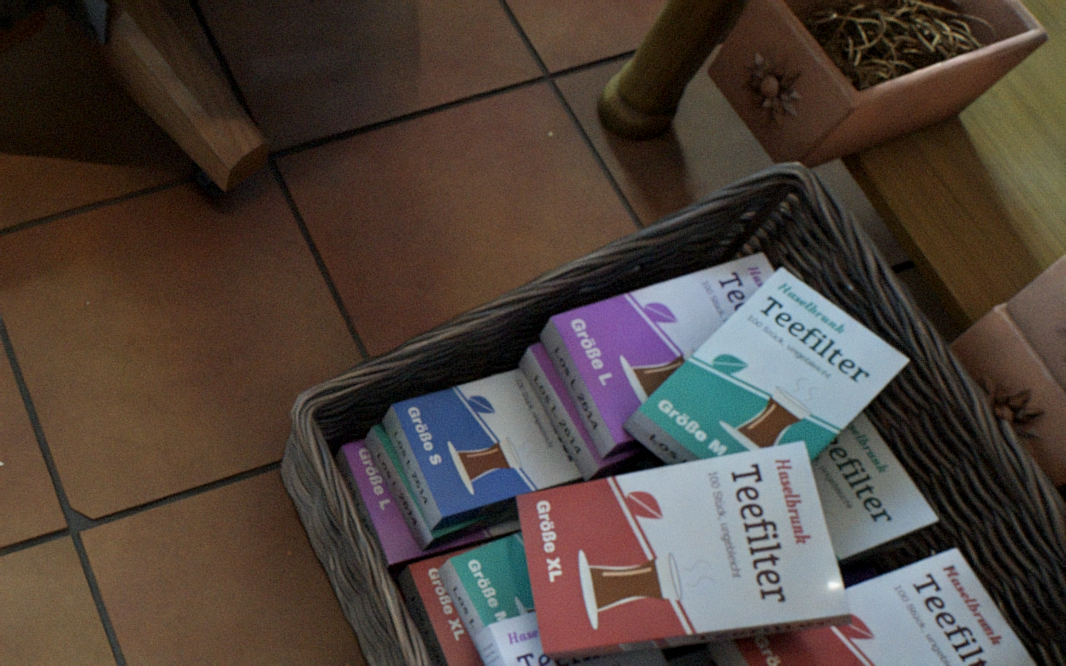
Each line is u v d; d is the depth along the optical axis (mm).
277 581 1127
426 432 1020
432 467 1008
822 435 891
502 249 1267
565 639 875
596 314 980
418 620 1018
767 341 922
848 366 909
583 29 1382
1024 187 1104
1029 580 891
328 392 1038
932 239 1083
